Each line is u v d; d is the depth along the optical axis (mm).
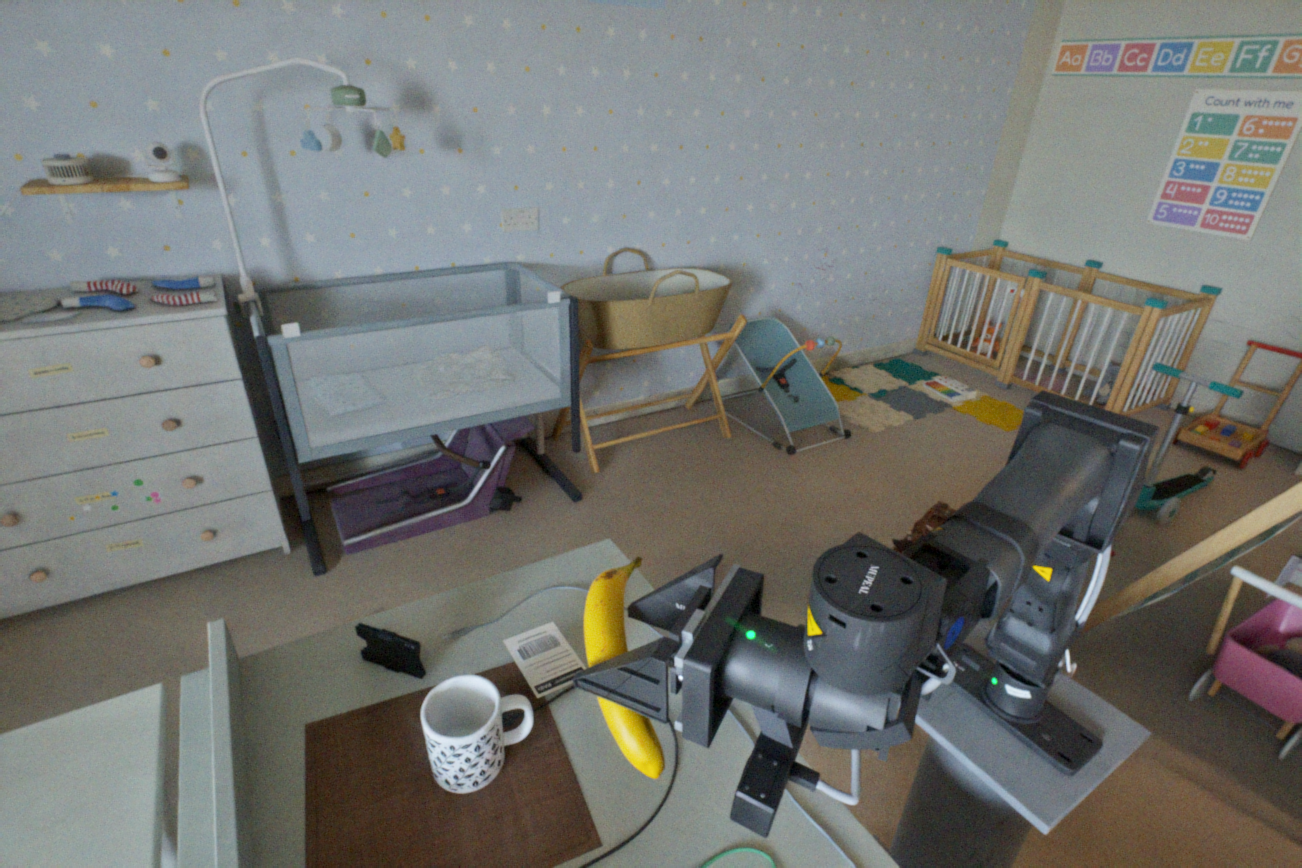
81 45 1754
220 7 1862
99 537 1898
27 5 1676
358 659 887
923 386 3659
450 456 2246
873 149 3312
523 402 2308
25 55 1711
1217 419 3208
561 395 2322
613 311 2481
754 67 2786
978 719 811
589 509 2520
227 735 700
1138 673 1891
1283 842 1471
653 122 2660
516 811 709
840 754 1628
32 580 1833
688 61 2627
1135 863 1419
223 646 807
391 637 839
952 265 3803
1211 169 3186
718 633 418
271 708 814
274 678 854
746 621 433
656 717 450
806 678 399
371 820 695
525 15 2262
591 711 826
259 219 2119
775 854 680
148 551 1981
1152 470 2549
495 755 725
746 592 452
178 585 2077
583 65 2429
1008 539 459
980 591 444
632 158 2679
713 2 2578
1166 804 1541
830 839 692
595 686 462
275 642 1884
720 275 2849
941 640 397
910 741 1667
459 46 2201
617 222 2764
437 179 2339
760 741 444
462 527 2393
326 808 705
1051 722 799
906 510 2587
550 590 1019
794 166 3107
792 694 401
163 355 1791
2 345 1613
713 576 478
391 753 764
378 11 2050
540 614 972
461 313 2010
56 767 737
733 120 2841
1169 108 3278
